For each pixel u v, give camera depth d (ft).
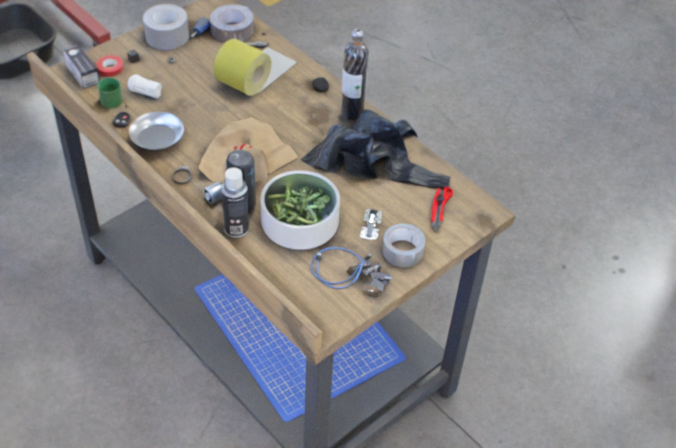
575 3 15.389
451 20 14.955
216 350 10.141
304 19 14.829
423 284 8.007
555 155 13.067
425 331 11.085
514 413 10.416
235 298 10.582
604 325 11.230
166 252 10.983
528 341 11.044
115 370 10.587
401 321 10.474
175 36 9.690
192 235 8.190
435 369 10.751
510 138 13.252
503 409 10.444
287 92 9.414
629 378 10.760
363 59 8.584
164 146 8.798
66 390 10.396
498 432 10.257
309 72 9.624
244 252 8.075
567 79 14.130
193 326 10.330
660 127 13.525
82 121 8.949
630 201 12.556
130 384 10.478
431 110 13.565
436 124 13.379
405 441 10.149
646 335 11.156
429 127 13.334
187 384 10.506
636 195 12.632
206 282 10.711
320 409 8.285
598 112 13.679
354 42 8.507
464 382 10.653
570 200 12.526
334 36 14.580
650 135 13.407
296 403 9.748
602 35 14.865
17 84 13.618
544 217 12.313
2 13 14.175
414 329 10.411
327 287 7.867
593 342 11.066
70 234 11.837
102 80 9.137
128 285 11.358
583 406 10.502
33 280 11.353
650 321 11.291
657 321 11.294
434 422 10.310
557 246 12.001
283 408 9.704
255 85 9.290
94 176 12.494
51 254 11.620
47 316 11.023
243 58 9.077
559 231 12.166
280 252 8.089
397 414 9.802
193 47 9.817
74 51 9.427
